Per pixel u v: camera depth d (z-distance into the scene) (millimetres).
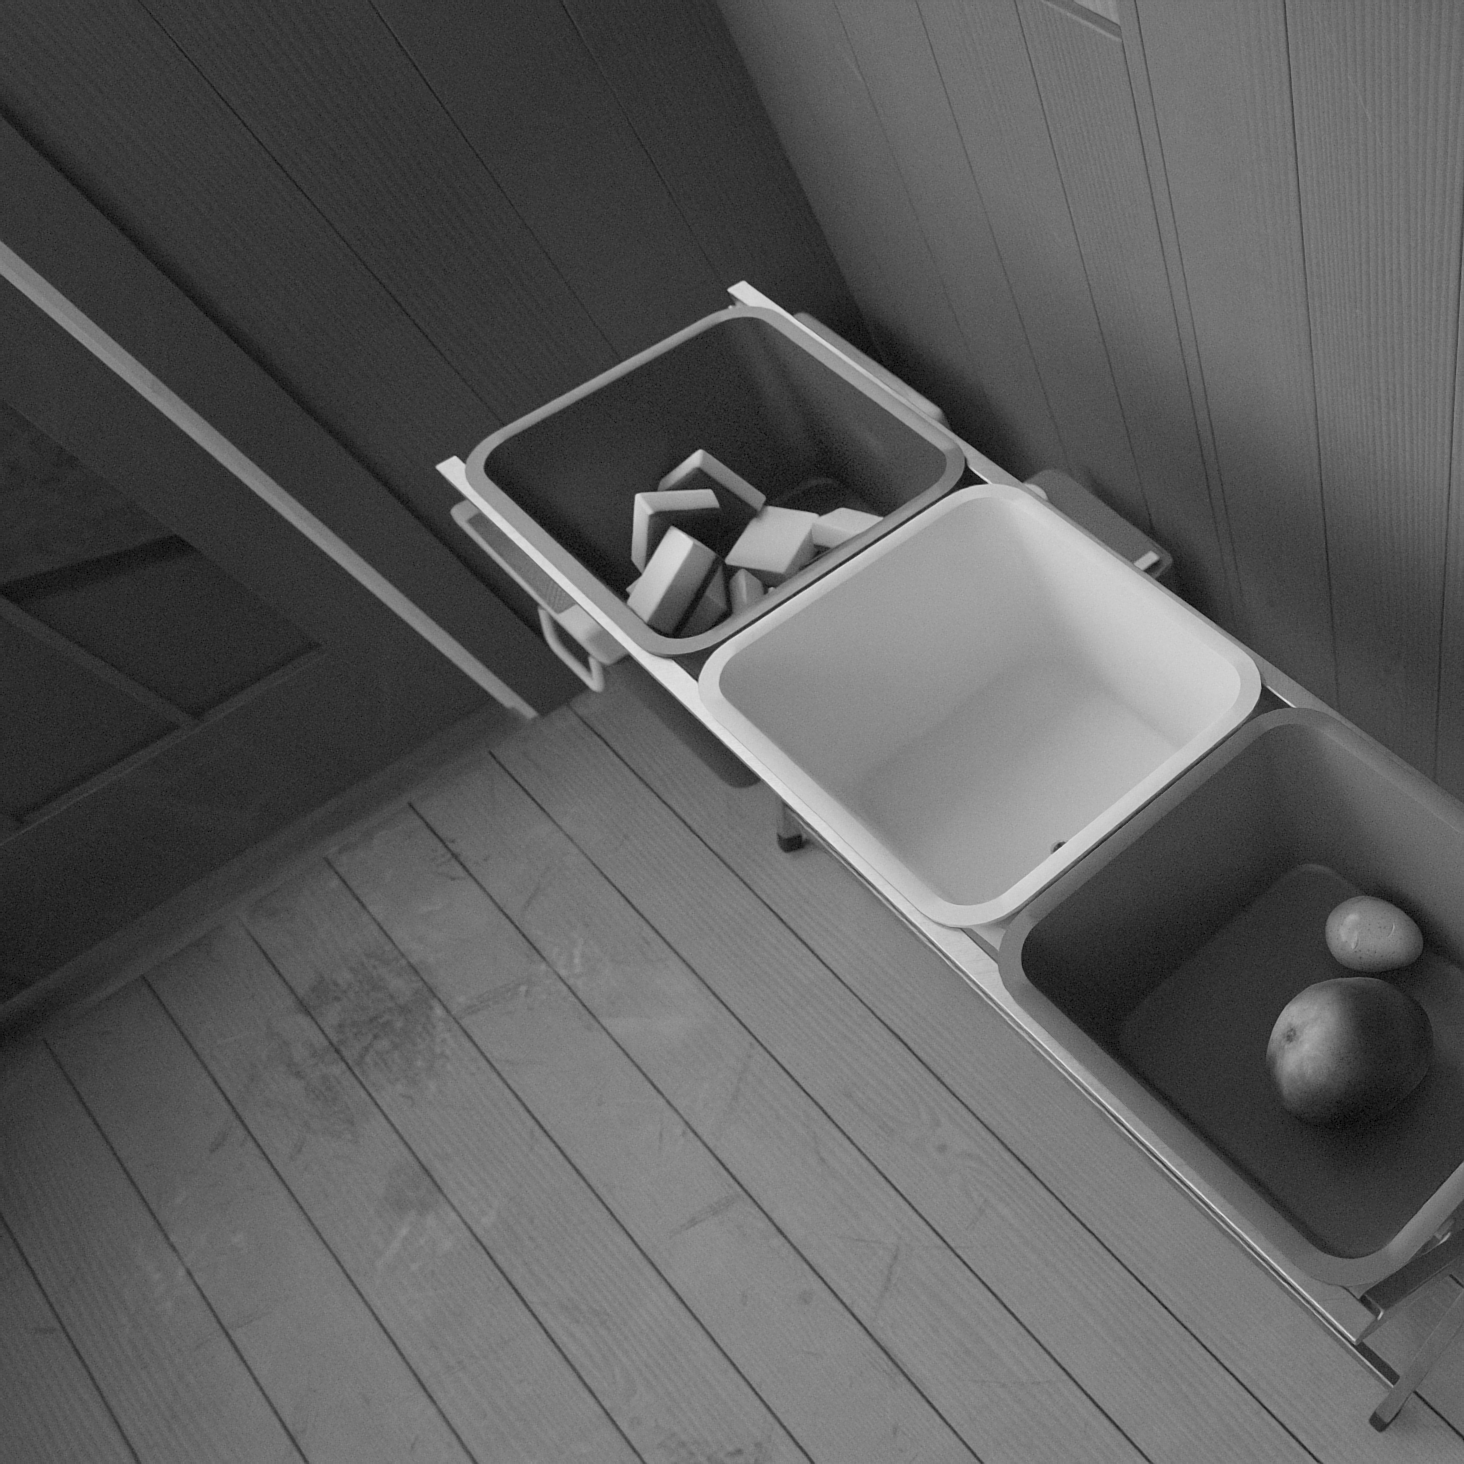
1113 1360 1337
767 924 1602
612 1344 1348
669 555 1005
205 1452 1296
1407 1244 699
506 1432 1305
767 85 1447
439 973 1570
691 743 1591
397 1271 1387
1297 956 987
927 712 1088
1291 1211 885
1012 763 1081
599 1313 1364
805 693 980
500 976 1567
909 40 1166
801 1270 1386
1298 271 1006
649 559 1046
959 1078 1497
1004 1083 1494
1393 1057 833
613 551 1145
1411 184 852
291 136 1192
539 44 1292
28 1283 1383
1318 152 893
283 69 1159
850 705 1020
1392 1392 1232
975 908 807
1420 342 963
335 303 1299
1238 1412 1311
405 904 1619
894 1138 1460
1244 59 879
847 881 1633
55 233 1104
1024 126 1133
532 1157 1451
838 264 1688
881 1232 1406
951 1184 1433
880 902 1520
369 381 1365
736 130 1488
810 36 1293
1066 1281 1378
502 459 1031
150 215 1152
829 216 1593
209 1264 1392
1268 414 1192
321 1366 1338
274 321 1270
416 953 1584
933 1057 1511
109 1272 1388
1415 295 929
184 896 1621
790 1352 1343
